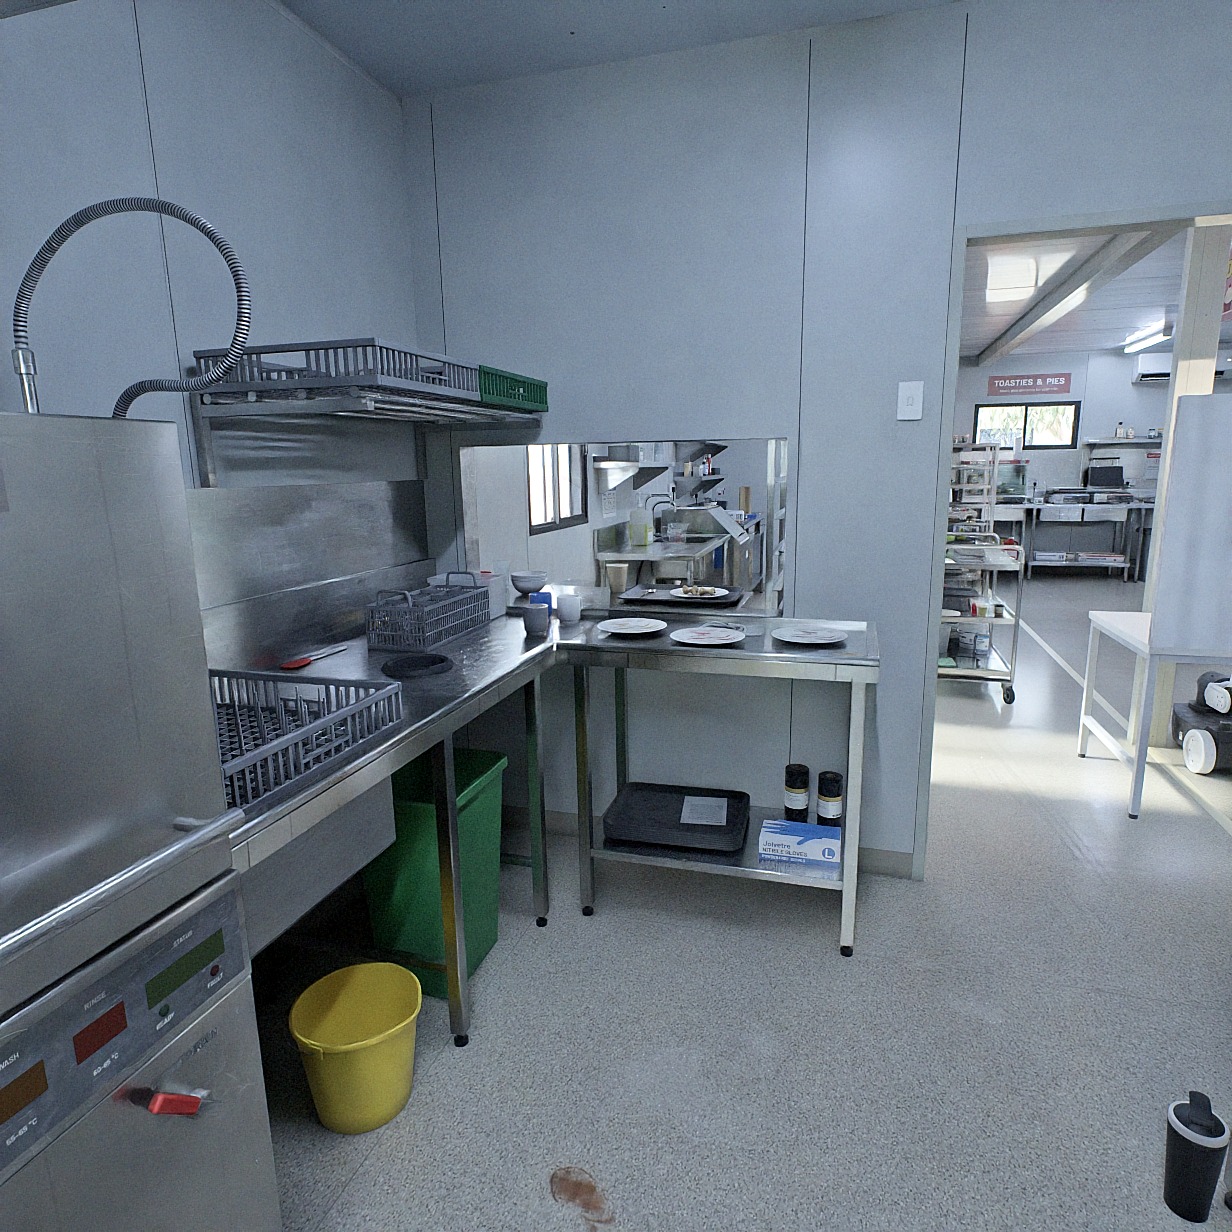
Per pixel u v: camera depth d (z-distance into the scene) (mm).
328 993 1852
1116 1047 1924
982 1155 1632
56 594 814
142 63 1732
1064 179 2191
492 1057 1926
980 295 6086
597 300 2632
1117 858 2830
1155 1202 1522
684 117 2442
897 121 2279
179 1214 999
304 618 2292
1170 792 3378
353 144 2453
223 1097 1063
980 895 2605
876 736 2649
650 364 2623
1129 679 5104
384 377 1739
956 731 4182
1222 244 3430
